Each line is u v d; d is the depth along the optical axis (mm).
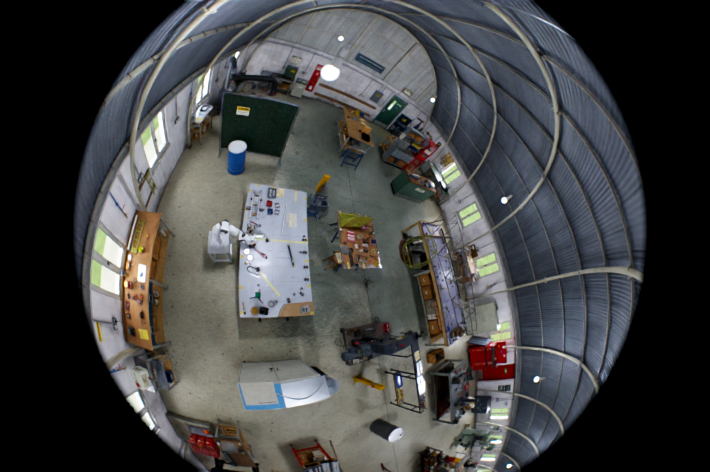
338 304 3806
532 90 1333
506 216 5057
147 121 748
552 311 2708
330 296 3790
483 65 2186
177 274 2103
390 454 2140
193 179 2879
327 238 4379
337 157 5887
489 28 730
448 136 7653
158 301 1522
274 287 2570
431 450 2502
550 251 2990
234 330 2404
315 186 4840
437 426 3220
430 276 5039
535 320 3441
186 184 2734
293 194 3475
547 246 3120
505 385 3850
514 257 4780
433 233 5132
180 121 2110
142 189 1416
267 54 4168
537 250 3625
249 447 1024
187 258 2349
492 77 2439
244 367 1931
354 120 6063
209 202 3003
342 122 6680
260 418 1697
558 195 2276
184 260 2293
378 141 8106
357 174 6063
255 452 1012
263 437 1414
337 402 2662
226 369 1936
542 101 1280
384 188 6578
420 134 6303
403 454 2218
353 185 5706
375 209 5793
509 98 2441
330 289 3863
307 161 5063
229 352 2145
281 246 2920
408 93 7223
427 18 1813
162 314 1487
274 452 1237
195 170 2960
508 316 5005
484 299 6125
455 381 3308
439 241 5618
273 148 3932
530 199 3628
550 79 581
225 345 2165
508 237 5054
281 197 3293
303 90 5952
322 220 4515
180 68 694
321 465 1023
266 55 4196
